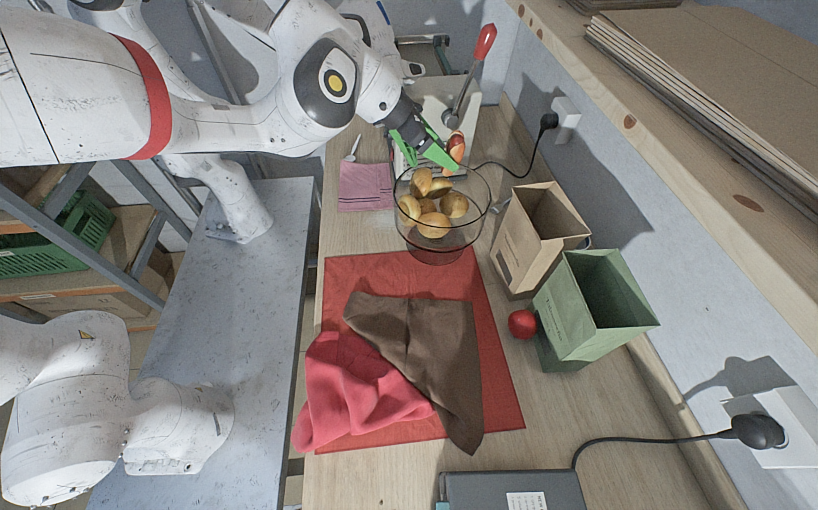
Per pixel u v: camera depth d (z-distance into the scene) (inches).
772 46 12.45
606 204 27.79
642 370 24.88
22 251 44.02
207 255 38.65
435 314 27.84
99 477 15.38
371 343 25.68
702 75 11.02
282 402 28.91
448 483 16.76
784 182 8.92
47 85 8.48
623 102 12.02
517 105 43.14
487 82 46.65
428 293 29.23
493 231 33.74
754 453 16.54
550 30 16.20
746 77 10.94
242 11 22.75
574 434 22.59
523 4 18.64
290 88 14.40
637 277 25.06
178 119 13.26
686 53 12.06
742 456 18.47
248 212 37.86
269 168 54.93
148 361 31.08
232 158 52.50
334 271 30.64
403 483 20.90
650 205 23.27
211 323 33.43
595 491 20.67
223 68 39.98
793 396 15.28
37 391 15.22
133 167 51.19
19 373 12.91
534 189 24.96
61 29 8.82
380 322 27.24
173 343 32.15
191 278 36.71
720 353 19.20
